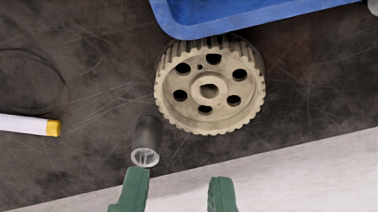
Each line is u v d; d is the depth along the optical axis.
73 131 0.420
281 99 0.389
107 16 0.335
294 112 0.399
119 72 0.371
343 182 0.442
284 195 0.455
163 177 0.547
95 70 0.370
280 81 0.375
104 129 0.417
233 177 0.503
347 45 0.350
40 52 0.359
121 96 0.389
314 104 0.392
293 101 0.390
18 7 0.331
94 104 0.396
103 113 0.403
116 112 0.402
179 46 0.342
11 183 0.475
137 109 0.399
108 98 0.391
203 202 0.488
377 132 0.480
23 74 0.374
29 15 0.336
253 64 0.330
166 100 0.371
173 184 0.530
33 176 0.466
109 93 0.387
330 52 0.354
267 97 0.387
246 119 0.368
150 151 0.372
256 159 0.514
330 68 0.365
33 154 0.443
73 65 0.367
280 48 0.352
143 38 0.348
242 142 0.426
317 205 0.431
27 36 0.349
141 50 0.356
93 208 0.546
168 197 0.515
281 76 0.371
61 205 0.574
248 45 0.348
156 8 0.271
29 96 0.391
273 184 0.473
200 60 0.346
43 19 0.338
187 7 0.298
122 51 0.357
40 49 0.357
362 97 0.386
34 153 0.442
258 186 0.478
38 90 0.386
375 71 0.366
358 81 0.374
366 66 0.363
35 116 0.407
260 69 0.347
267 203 0.455
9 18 0.338
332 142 0.492
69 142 0.430
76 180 0.470
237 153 0.437
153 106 0.397
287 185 0.465
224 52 0.323
